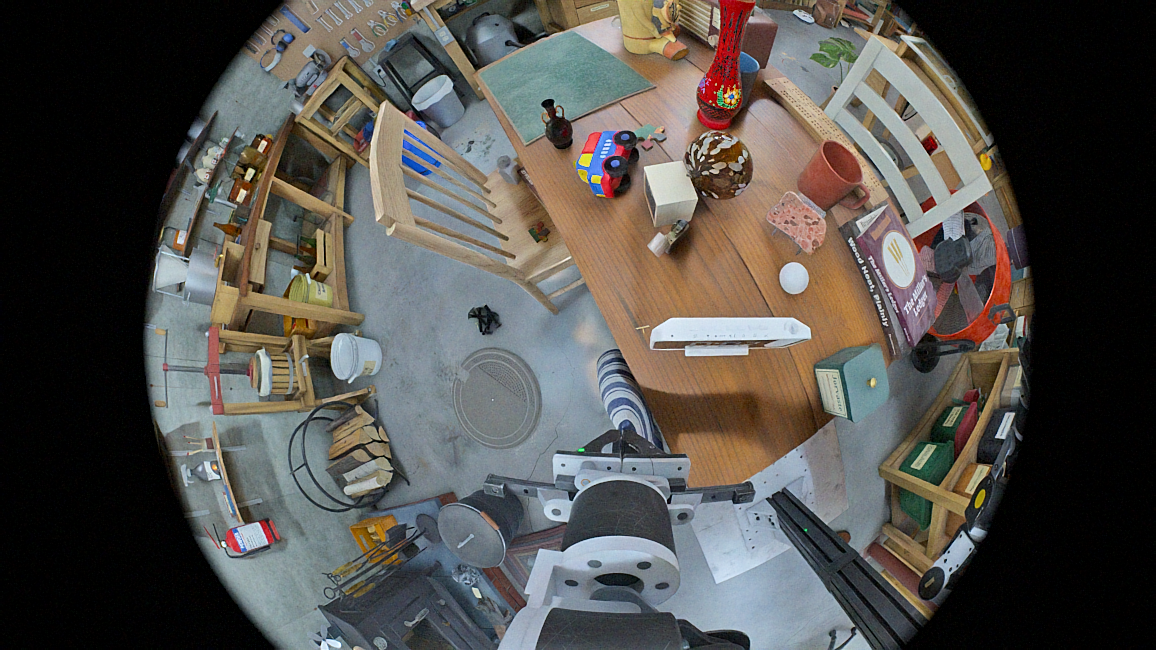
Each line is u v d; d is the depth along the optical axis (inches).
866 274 11.77
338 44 25.48
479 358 46.97
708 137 11.28
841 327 12.39
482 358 46.88
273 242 42.39
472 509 33.52
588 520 4.29
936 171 8.08
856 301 12.27
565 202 16.00
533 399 44.79
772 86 13.59
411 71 49.93
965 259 13.43
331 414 50.89
